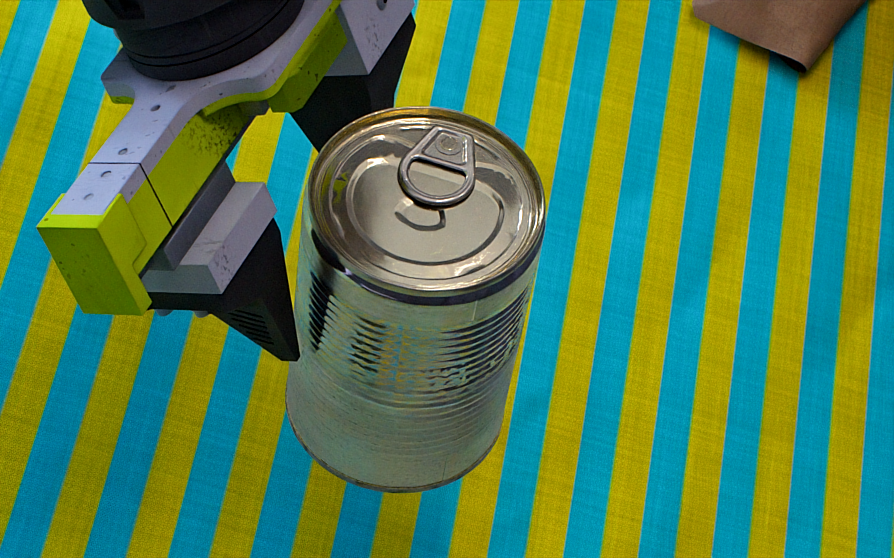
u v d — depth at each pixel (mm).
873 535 892
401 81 950
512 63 970
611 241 934
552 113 961
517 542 850
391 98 728
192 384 850
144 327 857
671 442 890
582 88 972
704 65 996
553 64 975
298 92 652
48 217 621
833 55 1018
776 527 882
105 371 843
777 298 940
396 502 846
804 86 1005
